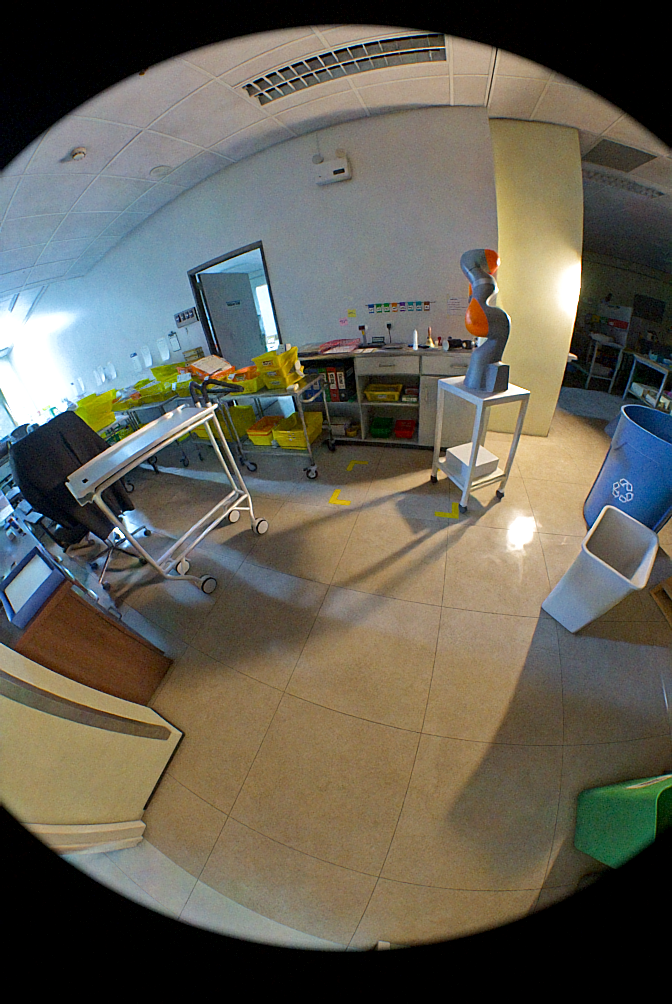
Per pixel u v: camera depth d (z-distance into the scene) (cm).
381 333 208.0
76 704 42.5
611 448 120.7
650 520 98.7
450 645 103.8
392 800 57.7
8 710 22.7
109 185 87.1
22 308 254.8
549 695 75.9
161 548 172.0
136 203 129.4
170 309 239.7
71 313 272.3
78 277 216.3
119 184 92.3
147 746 59.5
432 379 185.6
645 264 295.0
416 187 121.4
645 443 88.5
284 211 153.4
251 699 92.7
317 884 32.0
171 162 95.0
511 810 45.4
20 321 298.1
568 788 44.4
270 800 59.0
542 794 46.4
